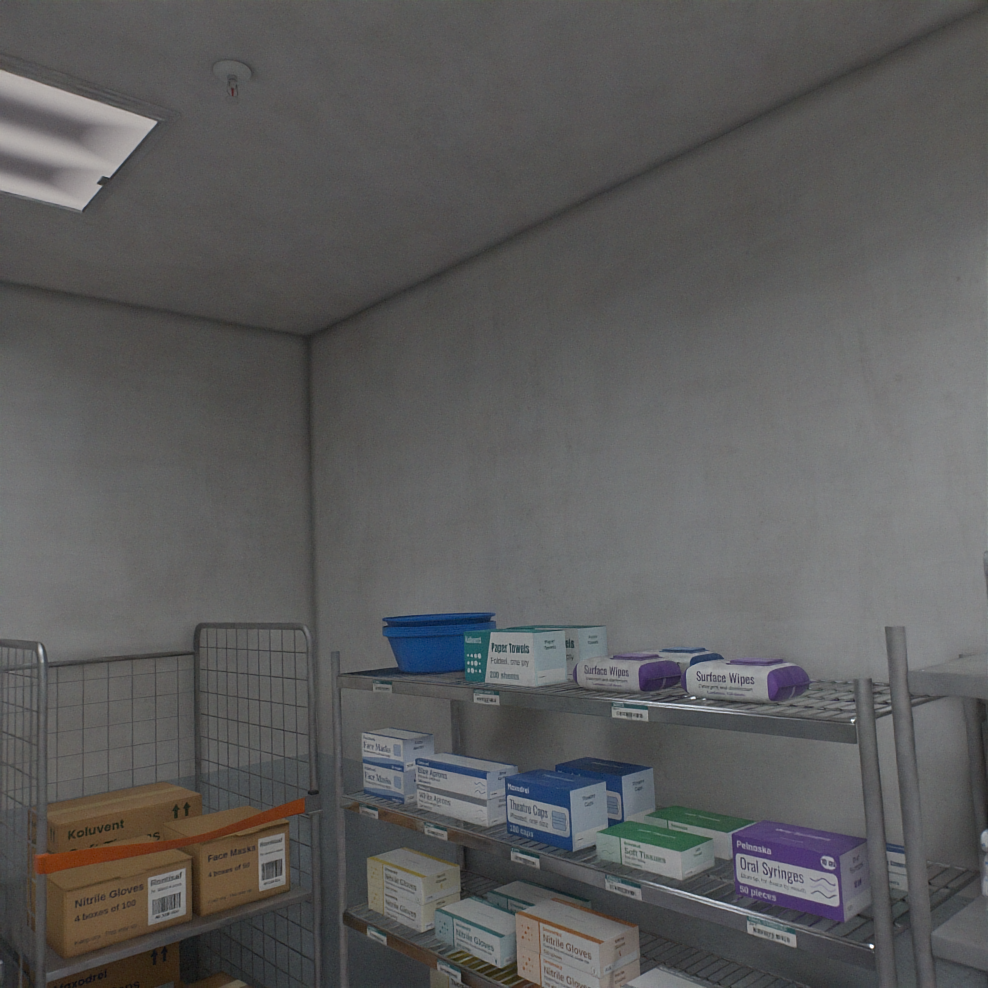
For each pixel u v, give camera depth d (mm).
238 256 2555
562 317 2343
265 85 1705
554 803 1749
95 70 1632
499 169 2093
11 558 2610
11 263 2531
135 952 1983
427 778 2077
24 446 2666
